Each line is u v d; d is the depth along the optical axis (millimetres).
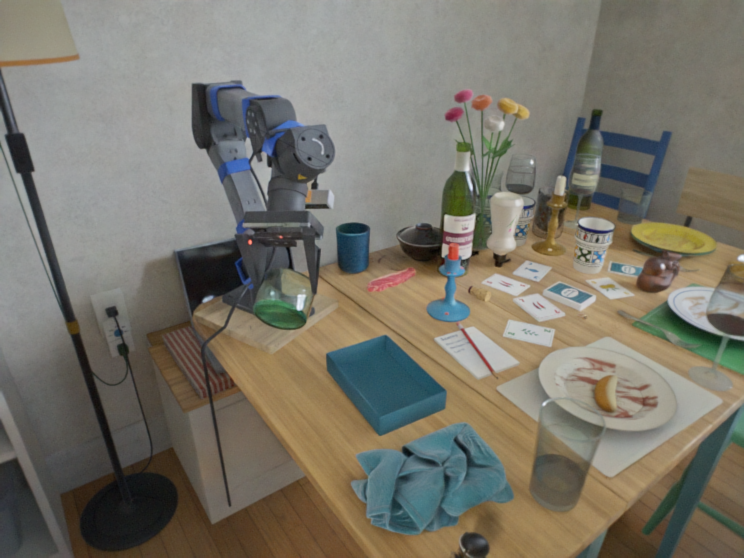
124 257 1383
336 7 1465
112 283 1391
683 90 1972
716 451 1148
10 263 1228
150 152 1320
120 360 1489
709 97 1907
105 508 1464
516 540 593
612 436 733
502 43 1895
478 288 1093
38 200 1043
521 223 1307
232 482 1424
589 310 1059
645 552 1391
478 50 1840
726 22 1800
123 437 1582
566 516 622
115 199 1314
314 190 838
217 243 1438
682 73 1959
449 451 672
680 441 734
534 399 802
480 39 1826
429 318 1022
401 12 1596
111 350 1387
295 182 750
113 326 1364
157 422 1635
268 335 929
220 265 1449
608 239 1160
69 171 1228
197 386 1235
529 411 778
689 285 1152
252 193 949
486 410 787
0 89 937
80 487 1552
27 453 1137
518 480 670
